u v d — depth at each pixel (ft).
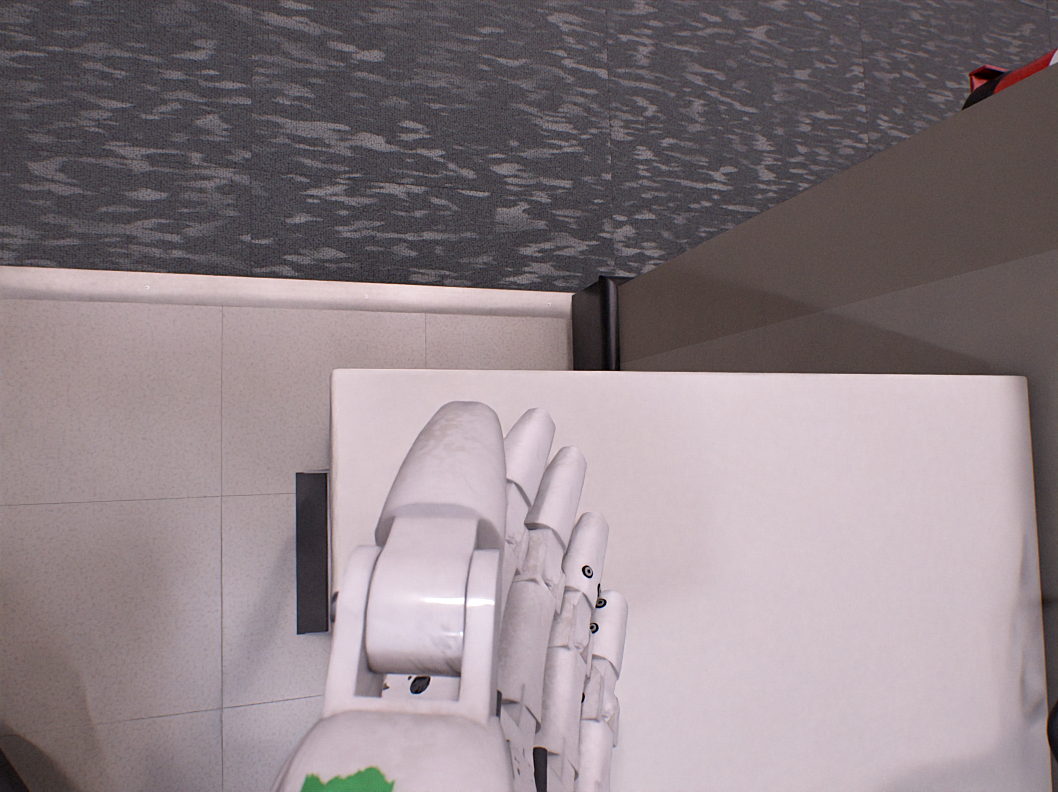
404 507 0.223
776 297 2.195
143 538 3.020
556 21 3.850
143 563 3.014
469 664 0.183
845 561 1.212
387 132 3.496
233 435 3.167
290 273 3.297
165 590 3.034
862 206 1.849
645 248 3.936
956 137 1.575
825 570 1.197
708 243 2.566
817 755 1.166
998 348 1.483
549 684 0.490
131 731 2.954
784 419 1.190
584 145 3.854
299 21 3.389
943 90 4.803
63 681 2.885
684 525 1.112
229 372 3.180
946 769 1.256
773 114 4.299
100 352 3.014
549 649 0.514
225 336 3.185
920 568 1.267
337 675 0.183
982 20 4.987
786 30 4.380
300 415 3.269
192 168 3.186
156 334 3.091
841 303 1.926
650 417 1.105
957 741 1.269
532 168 3.742
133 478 3.023
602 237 3.852
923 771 1.239
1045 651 1.386
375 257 3.434
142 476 3.035
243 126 3.271
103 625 2.948
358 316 3.388
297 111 3.358
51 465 2.925
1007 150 1.458
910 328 1.703
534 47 3.795
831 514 1.209
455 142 3.610
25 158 2.968
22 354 2.917
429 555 0.204
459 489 0.227
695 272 2.654
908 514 1.266
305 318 3.306
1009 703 1.318
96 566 2.954
